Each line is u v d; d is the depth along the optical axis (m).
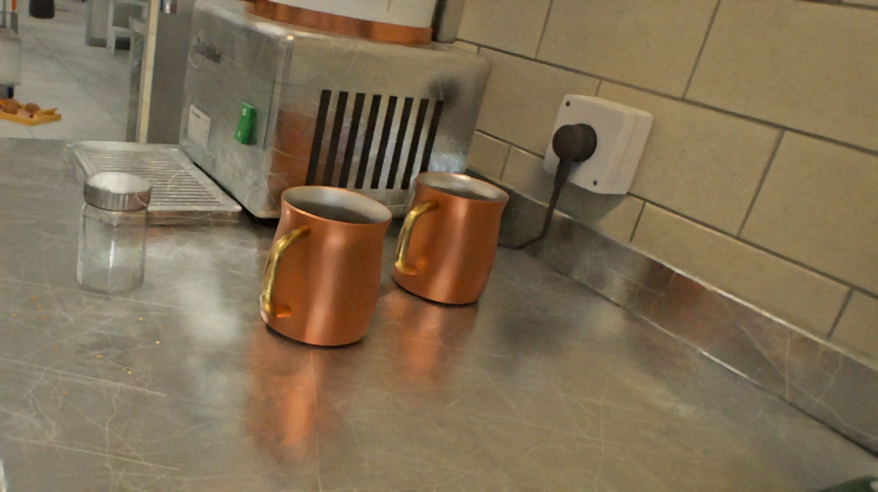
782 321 0.604
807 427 0.570
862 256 0.575
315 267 0.528
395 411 0.491
